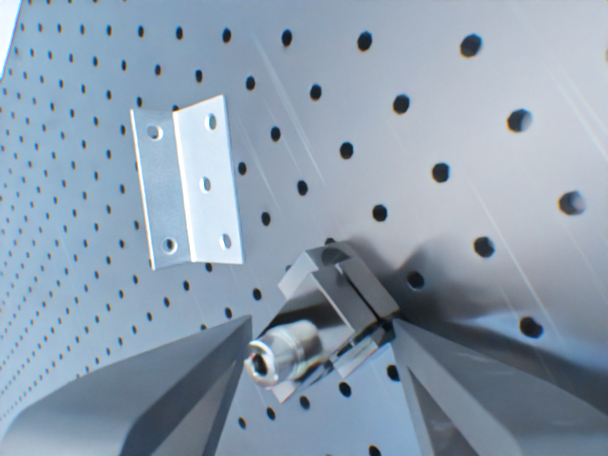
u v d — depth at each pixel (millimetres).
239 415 218
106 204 283
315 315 112
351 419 169
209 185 208
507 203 120
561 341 116
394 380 154
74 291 342
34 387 454
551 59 108
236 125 189
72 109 299
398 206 142
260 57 174
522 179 117
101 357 324
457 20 122
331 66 152
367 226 151
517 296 122
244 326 133
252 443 214
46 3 302
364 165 149
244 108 184
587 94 104
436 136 131
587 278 110
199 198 212
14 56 358
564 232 112
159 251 208
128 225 267
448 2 123
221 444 232
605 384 110
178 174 217
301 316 115
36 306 411
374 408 160
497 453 72
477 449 79
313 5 154
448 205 131
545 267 116
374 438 162
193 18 198
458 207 129
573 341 114
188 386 91
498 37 116
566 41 106
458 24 122
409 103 146
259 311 196
